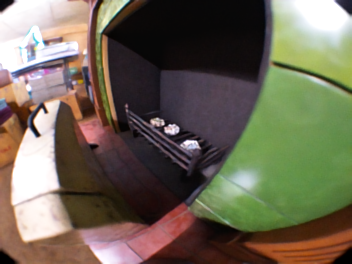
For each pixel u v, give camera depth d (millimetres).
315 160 52
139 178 423
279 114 67
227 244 124
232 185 131
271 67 56
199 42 339
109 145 579
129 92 564
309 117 50
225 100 397
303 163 60
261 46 209
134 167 469
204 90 445
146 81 579
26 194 52
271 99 67
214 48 316
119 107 581
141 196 355
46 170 86
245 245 100
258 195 103
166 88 614
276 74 56
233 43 260
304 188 60
